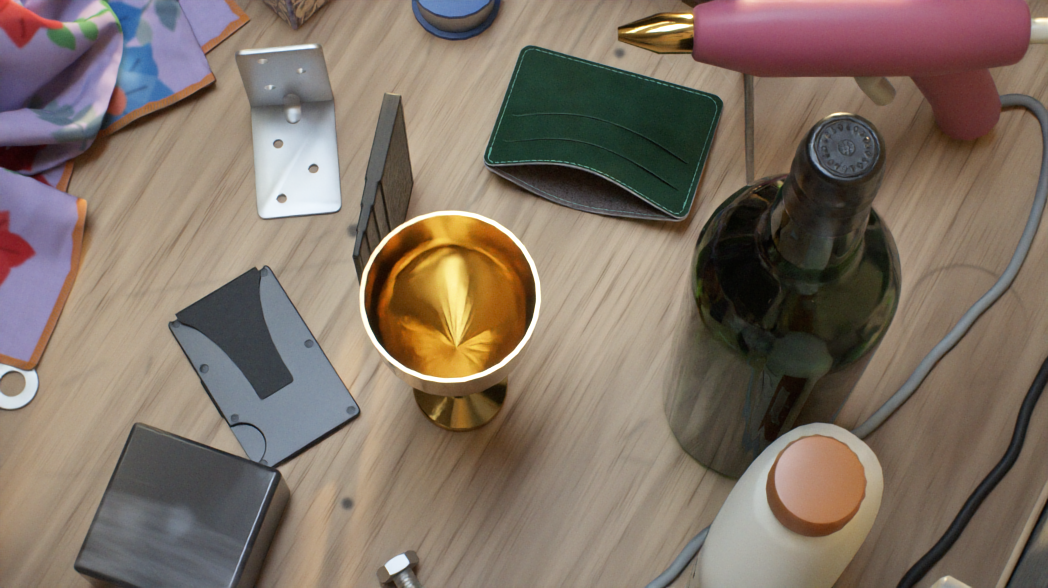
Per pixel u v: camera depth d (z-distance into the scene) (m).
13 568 0.875
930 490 0.886
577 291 0.917
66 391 0.901
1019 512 0.883
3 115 0.898
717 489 0.886
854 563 0.875
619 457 0.891
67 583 0.873
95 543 0.838
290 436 0.890
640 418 0.897
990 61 0.844
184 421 0.897
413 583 0.860
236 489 0.846
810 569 0.693
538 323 0.912
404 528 0.881
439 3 0.936
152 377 0.903
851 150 0.624
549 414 0.898
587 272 0.920
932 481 0.887
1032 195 0.932
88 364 0.905
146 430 0.854
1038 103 0.941
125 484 0.846
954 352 0.907
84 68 0.931
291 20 0.951
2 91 0.910
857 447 0.721
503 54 0.956
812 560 0.689
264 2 0.965
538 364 0.905
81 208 0.911
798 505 0.663
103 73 0.928
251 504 0.843
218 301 0.908
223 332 0.905
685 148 0.926
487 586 0.872
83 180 0.935
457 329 0.840
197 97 0.948
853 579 0.873
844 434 0.728
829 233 0.656
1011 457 0.885
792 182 0.645
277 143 0.941
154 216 0.929
